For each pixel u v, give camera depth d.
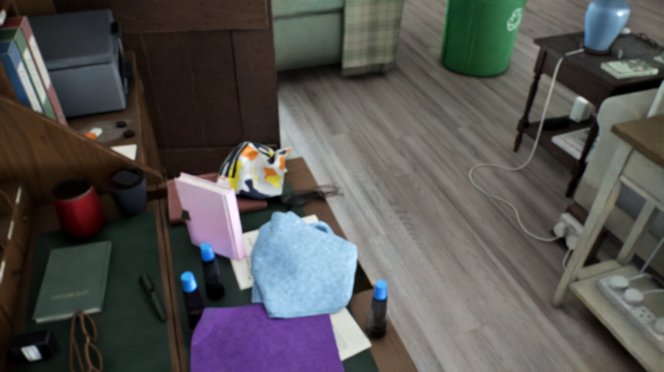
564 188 2.447
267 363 0.833
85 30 1.525
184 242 1.061
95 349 0.842
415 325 1.810
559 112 3.036
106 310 0.920
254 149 1.201
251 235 1.077
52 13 1.659
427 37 3.967
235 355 0.845
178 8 1.800
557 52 2.211
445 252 2.100
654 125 1.410
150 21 1.820
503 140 2.786
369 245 2.130
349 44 3.130
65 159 1.104
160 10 1.799
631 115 1.812
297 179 1.238
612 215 1.976
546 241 2.155
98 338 0.873
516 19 3.197
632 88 2.064
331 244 0.991
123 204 1.094
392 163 2.606
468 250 2.110
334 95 3.193
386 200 2.368
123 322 0.899
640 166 1.387
